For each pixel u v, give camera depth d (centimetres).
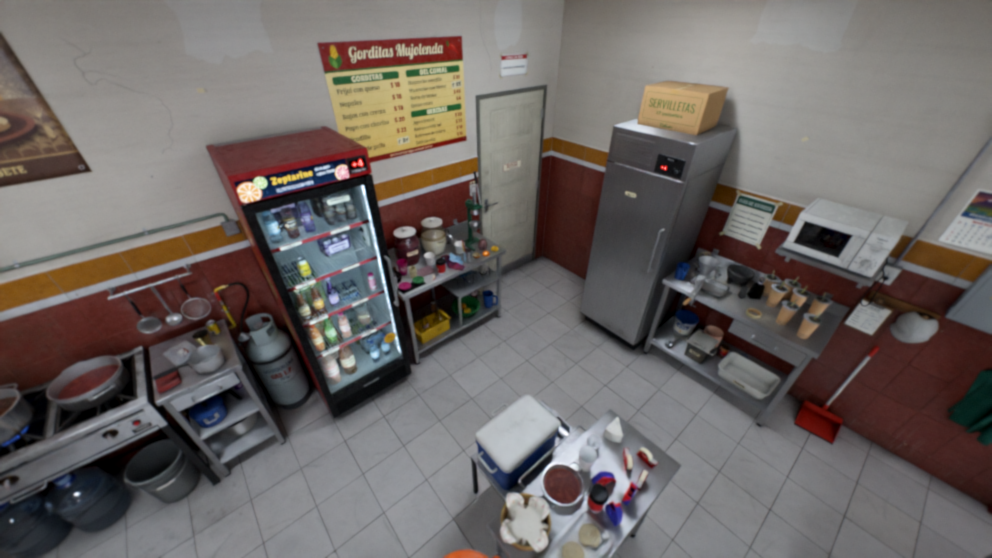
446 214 358.3
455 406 307.4
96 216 201.5
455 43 287.5
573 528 158.6
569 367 340.7
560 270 468.0
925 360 240.2
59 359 218.0
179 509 244.5
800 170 252.8
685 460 269.9
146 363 230.5
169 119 202.9
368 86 260.6
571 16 336.8
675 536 231.1
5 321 196.4
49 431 189.4
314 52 231.9
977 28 179.8
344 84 250.3
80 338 220.0
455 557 138.8
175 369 212.5
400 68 269.2
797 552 223.8
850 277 217.1
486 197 382.9
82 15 168.8
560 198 431.7
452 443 281.1
